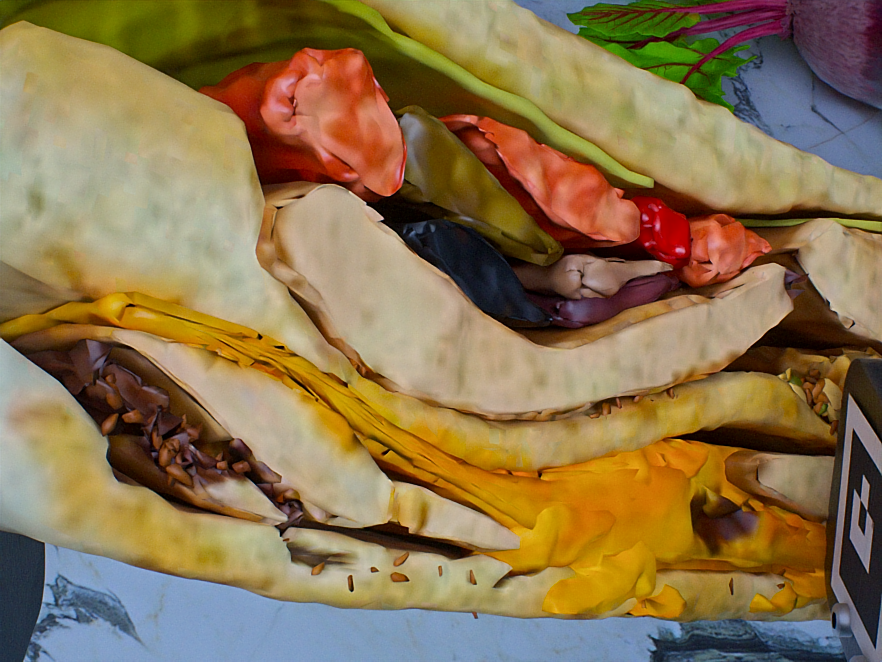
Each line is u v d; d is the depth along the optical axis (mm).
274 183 104
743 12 635
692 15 617
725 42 617
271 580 96
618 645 507
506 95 108
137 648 508
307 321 96
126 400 89
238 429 93
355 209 99
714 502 124
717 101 572
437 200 107
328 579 99
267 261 94
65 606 516
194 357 91
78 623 513
